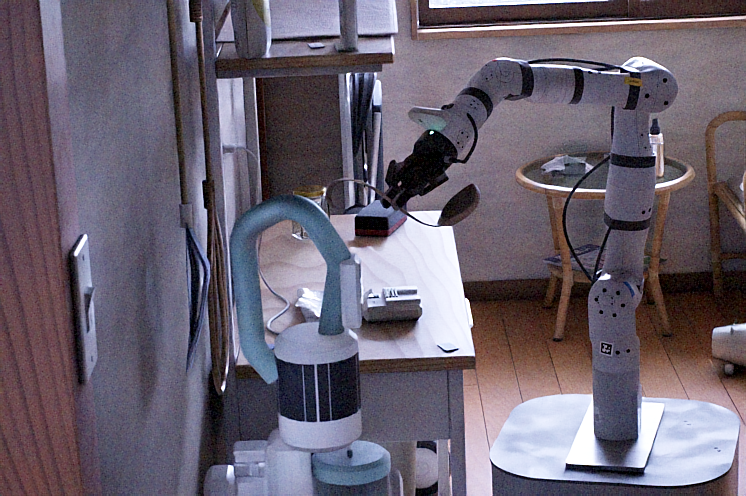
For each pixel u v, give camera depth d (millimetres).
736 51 5497
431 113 3328
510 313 5557
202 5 2917
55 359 1632
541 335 5348
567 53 5496
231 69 2932
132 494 2125
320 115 4572
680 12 5513
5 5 1552
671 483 3532
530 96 3445
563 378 4995
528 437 3787
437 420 3101
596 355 3703
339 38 3077
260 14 2924
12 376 1636
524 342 5295
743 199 5206
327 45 3015
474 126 3358
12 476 1660
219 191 2994
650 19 5501
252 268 1934
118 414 2043
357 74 4194
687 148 5571
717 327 4986
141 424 2227
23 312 1621
